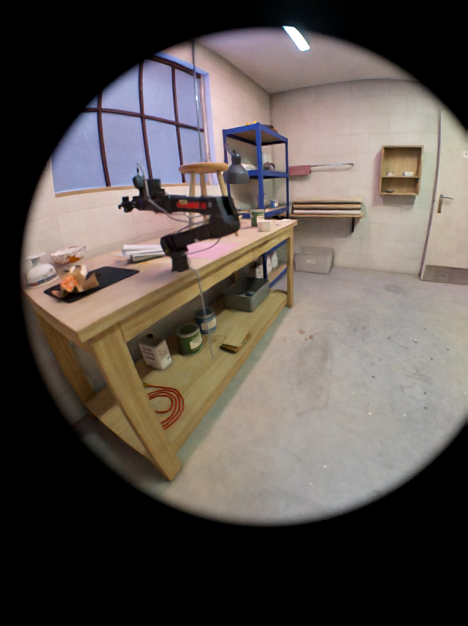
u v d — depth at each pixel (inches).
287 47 65.13
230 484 32.13
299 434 40.39
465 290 91.21
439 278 100.61
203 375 49.04
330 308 84.75
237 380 54.17
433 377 49.71
